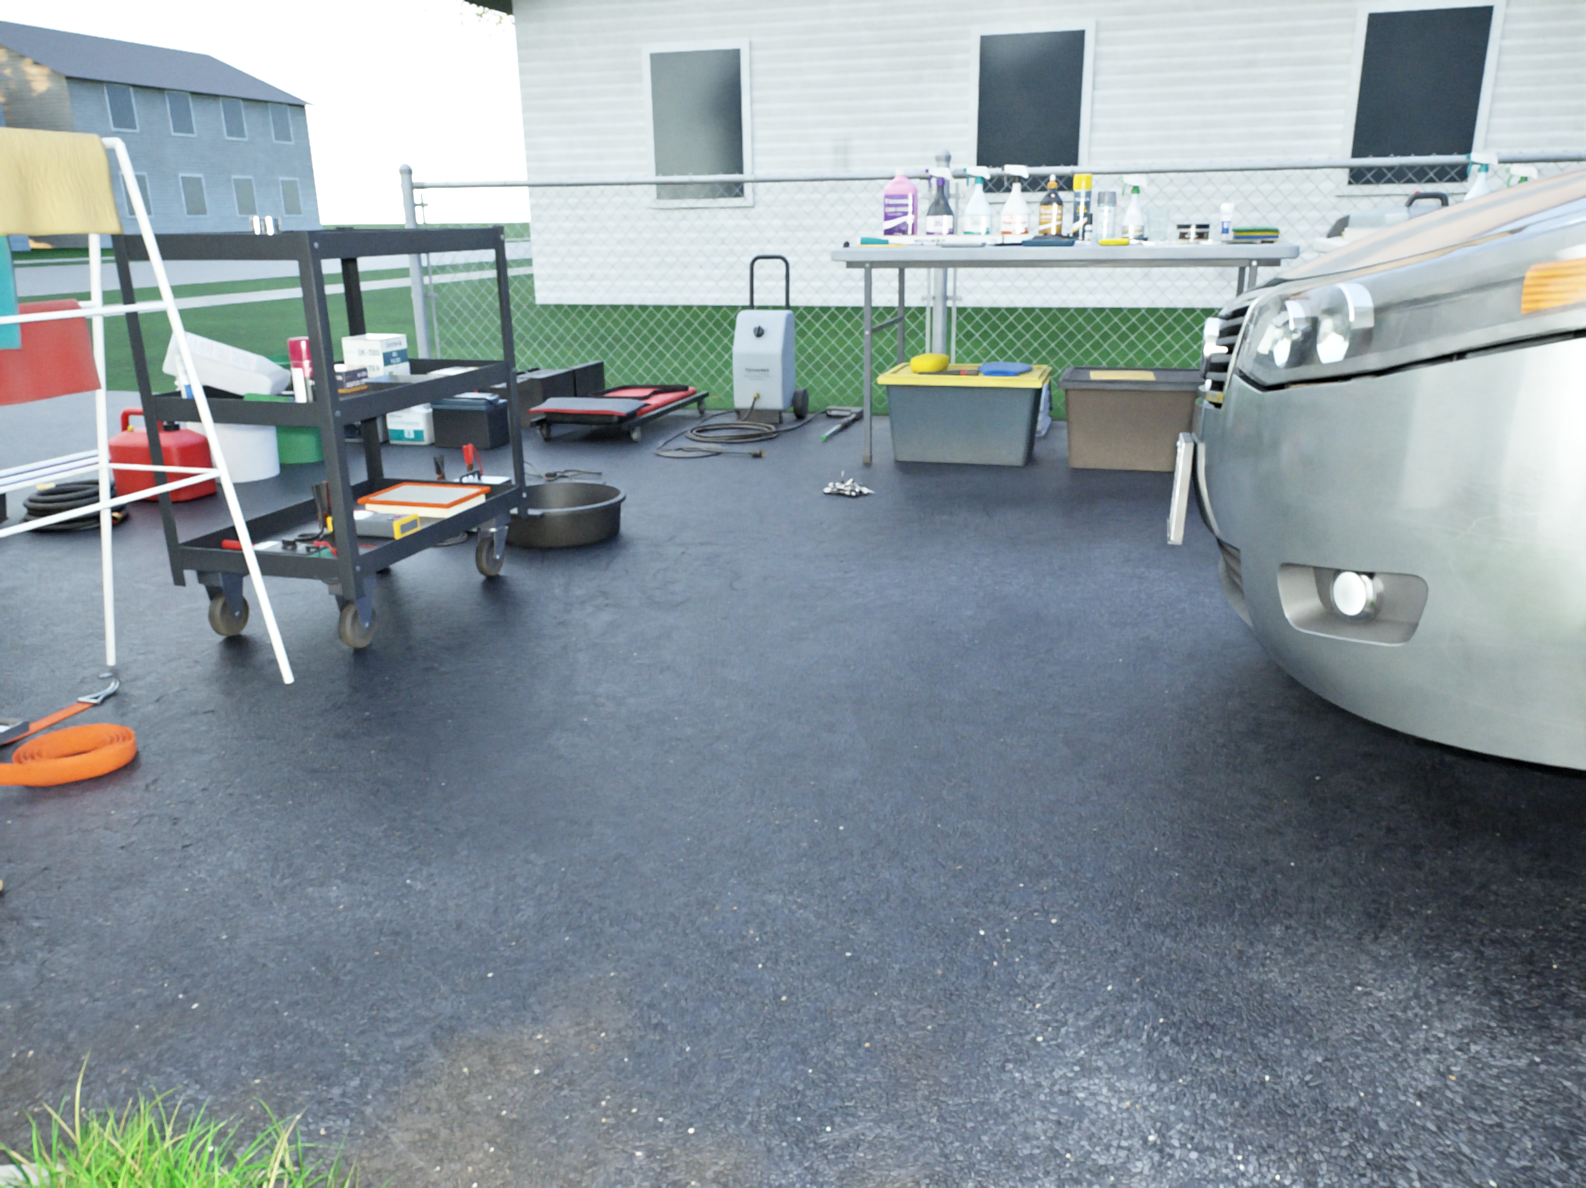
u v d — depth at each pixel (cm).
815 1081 126.6
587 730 213.5
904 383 424.7
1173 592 285.1
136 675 242.7
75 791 193.8
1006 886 162.4
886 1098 124.1
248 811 186.3
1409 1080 125.8
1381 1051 130.1
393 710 223.5
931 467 427.9
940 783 191.8
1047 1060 129.3
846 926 153.8
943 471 421.1
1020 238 434.0
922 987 141.6
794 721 216.0
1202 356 198.1
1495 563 125.2
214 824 182.5
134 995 142.6
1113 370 435.3
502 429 480.6
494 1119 122.1
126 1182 110.7
